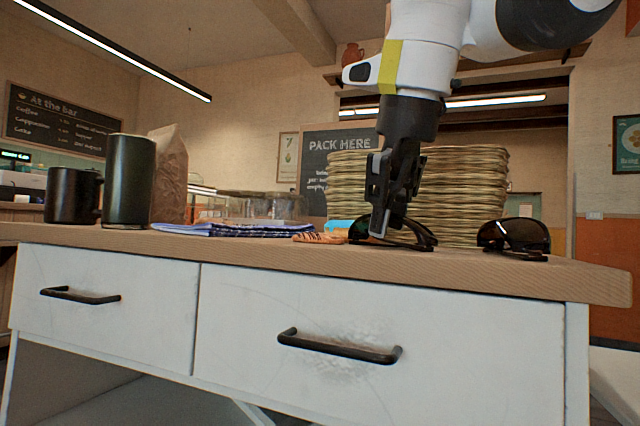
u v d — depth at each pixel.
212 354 0.429
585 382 0.299
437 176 0.572
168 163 0.658
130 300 0.490
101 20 3.858
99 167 4.759
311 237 0.449
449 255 0.349
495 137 7.009
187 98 4.911
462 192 0.557
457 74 3.522
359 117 6.640
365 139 0.971
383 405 0.345
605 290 0.275
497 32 0.343
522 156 6.795
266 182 4.297
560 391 0.291
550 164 6.602
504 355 0.308
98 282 0.517
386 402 0.344
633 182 2.909
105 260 0.515
